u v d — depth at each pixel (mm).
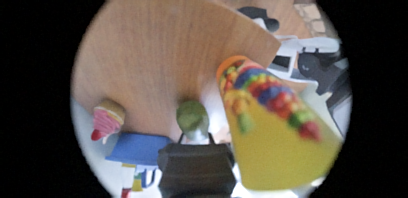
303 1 419
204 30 76
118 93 106
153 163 181
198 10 61
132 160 162
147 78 103
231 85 75
